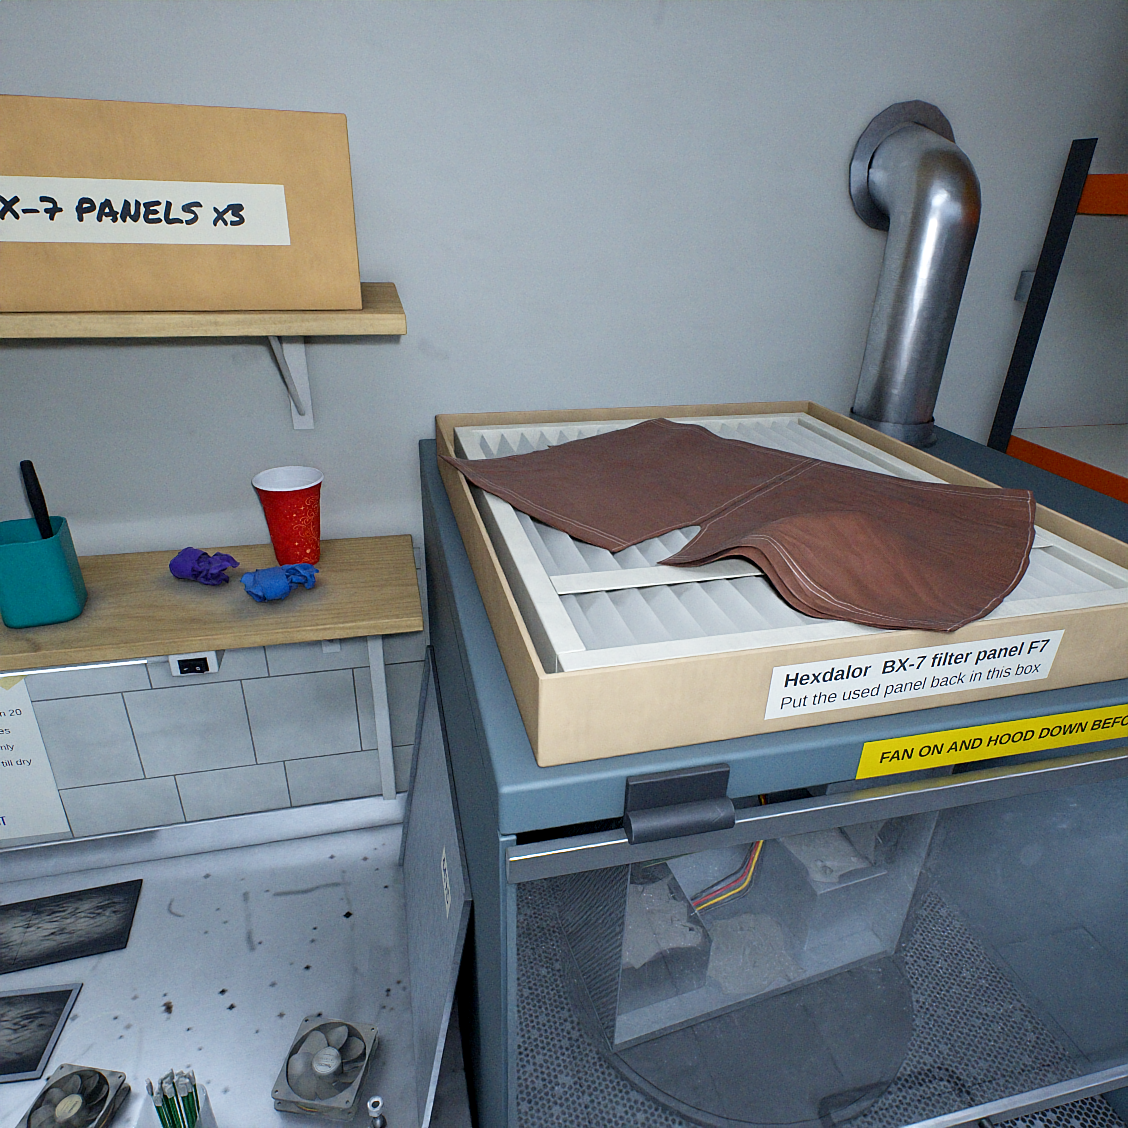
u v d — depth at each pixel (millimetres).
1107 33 953
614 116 863
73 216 582
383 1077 867
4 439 859
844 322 1039
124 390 866
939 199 866
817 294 1013
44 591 766
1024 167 1004
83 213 582
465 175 853
